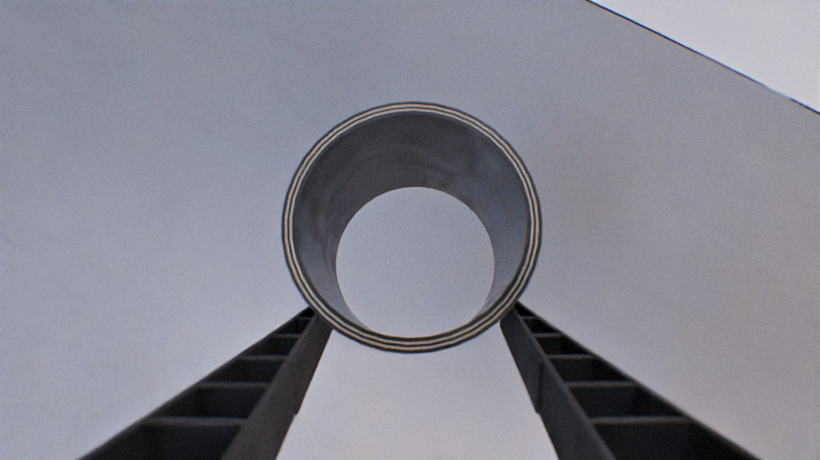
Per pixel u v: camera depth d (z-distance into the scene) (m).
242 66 0.423
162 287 0.417
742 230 0.375
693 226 0.379
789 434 0.362
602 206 0.387
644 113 0.388
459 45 0.406
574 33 0.397
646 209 0.383
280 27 0.422
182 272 0.416
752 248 0.374
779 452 0.362
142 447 0.093
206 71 0.426
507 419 0.383
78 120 0.435
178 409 0.103
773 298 0.370
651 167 0.385
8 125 0.442
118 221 0.425
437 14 0.409
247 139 0.418
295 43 0.420
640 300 0.379
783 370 0.366
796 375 0.365
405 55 0.410
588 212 0.387
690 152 0.383
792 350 0.366
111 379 0.416
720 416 0.368
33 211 0.434
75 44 0.440
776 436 0.363
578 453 0.094
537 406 0.124
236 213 0.415
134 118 0.430
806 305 0.367
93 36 0.439
